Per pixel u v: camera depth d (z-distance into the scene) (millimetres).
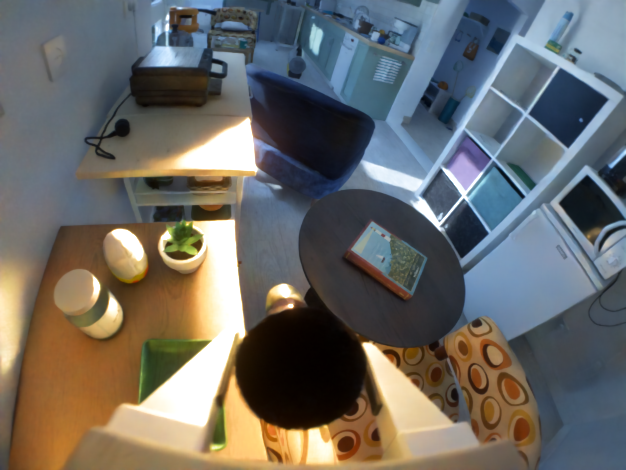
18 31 228
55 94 376
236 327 436
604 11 782
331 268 832
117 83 698
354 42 2608
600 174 784
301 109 1241
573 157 963
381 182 2211
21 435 209
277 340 79
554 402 1227
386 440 66
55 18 306
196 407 61
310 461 360
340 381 79
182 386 67
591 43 919
